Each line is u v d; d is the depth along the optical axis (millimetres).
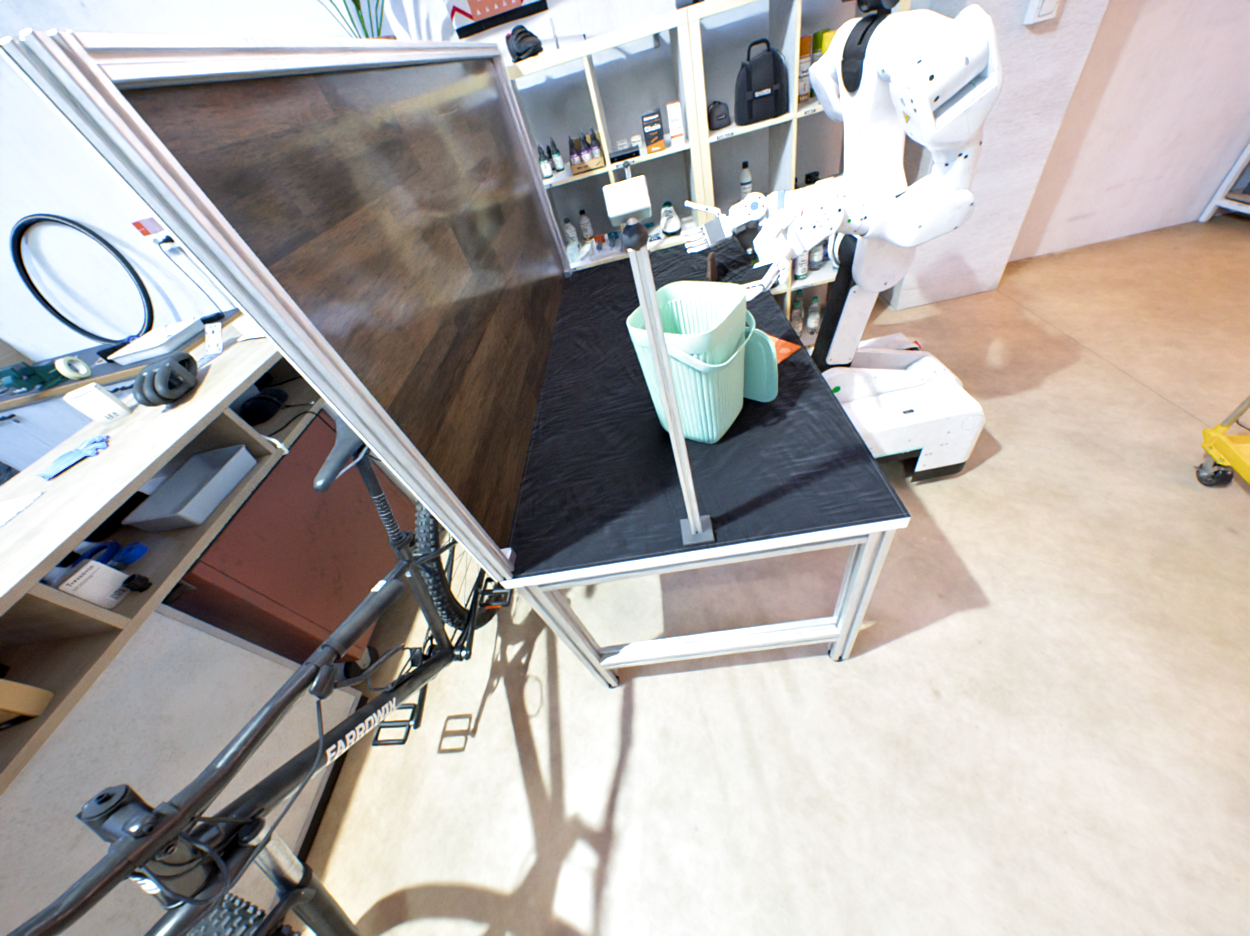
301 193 530
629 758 1219
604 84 1923
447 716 1418
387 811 1263
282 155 512
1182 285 2070
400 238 721
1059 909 868
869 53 875
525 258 1394
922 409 1390
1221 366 1694
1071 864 905
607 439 1068
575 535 876
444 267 852
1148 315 1981
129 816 458
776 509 809
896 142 1000
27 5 1697
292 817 1201
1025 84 1759
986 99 781
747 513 818
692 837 1070
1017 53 1691
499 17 1729
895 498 768
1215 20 1840
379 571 1633
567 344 1476
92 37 323
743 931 943
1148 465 1478
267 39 485
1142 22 1837
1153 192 2310
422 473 619
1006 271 2488
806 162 2160
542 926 1019
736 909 968
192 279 2327
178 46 385
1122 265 2283
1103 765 996
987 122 1845
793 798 1079
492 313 1047
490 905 1067
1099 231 2445
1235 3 1805
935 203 927
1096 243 2480
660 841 1079
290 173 519
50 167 2072
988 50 739
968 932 873
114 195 2163
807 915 938
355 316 583
